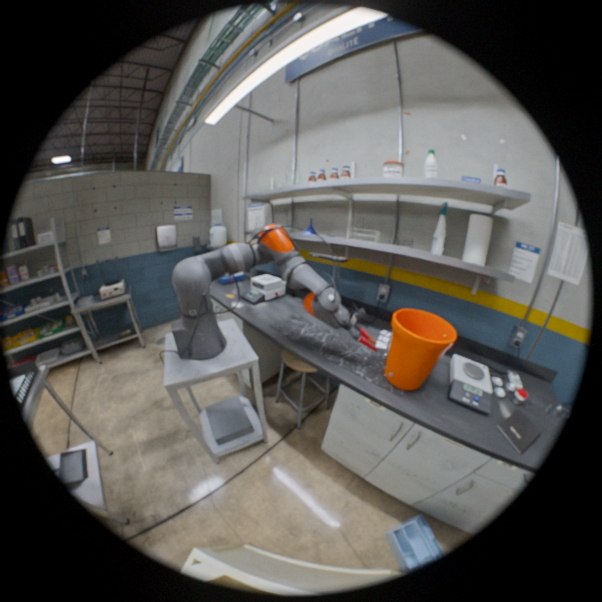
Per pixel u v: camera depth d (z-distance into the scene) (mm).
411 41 394
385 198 987
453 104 490
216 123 2033
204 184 2439
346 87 829
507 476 247
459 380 567
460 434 398
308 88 1005
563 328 384
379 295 1129
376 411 649
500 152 444
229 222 2336
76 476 364
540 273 458
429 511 494
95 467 482
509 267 592
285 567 261
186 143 3038
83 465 446
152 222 2072
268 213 1756
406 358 577
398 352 608
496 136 420
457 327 867
